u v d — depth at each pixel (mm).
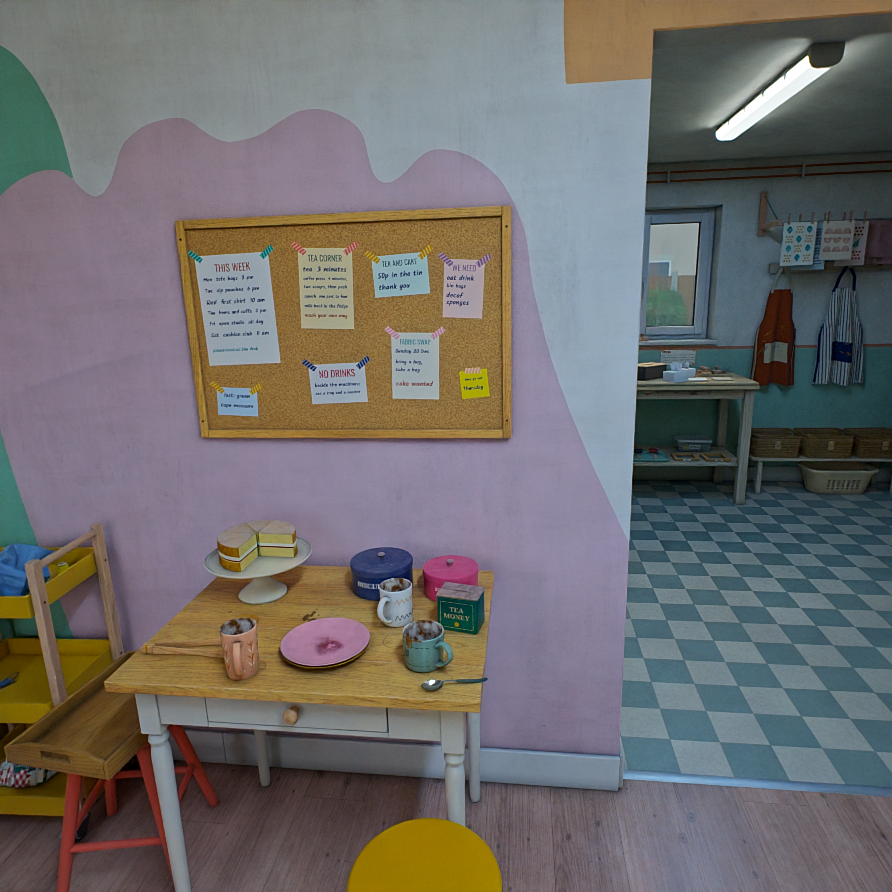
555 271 1603
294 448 1809
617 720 1896
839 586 3213
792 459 4563
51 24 1606
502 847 1756
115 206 1701
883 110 3299
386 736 1318
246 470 1844
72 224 1728
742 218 4549
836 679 2459
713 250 4764
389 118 1563
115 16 1583
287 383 1751
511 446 1729
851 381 4700
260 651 1417
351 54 1538
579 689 1886
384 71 1538
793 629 2824
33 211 1732
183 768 1861
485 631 1475
